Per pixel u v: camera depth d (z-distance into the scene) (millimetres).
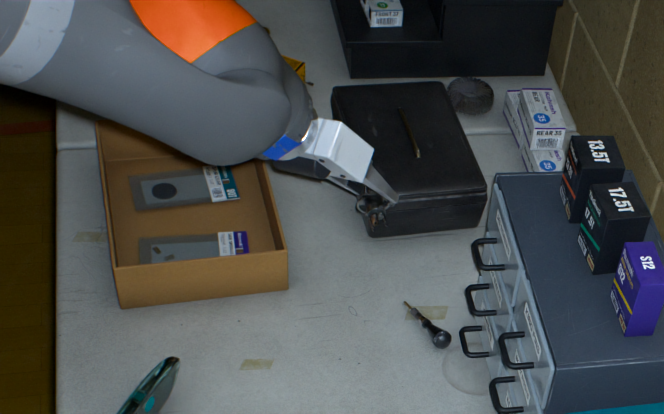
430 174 1470
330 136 1132
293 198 1505
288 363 1316
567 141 1712
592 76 1861
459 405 1326
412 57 1710
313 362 1324
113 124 1438
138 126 921
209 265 1315
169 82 896
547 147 1613
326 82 1689
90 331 1289
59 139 1491
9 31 795
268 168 1535
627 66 1713
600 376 1111
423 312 1414
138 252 1379
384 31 1680
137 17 874
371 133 1501
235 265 1330
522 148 1672
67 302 1310
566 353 1099
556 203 1248
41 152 2502
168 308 1335
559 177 1280
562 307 1140
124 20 859
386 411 1298
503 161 1648
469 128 1684
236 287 1357
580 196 1200
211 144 961
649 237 1241
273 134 1004
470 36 1713
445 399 1327
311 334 1353
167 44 941
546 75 1818
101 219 1409
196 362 1290
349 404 1294
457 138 1531
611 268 1182
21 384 2084
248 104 954
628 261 1102
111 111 899
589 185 1191
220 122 945
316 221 1484
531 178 1268
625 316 1121
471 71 1764
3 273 2251
